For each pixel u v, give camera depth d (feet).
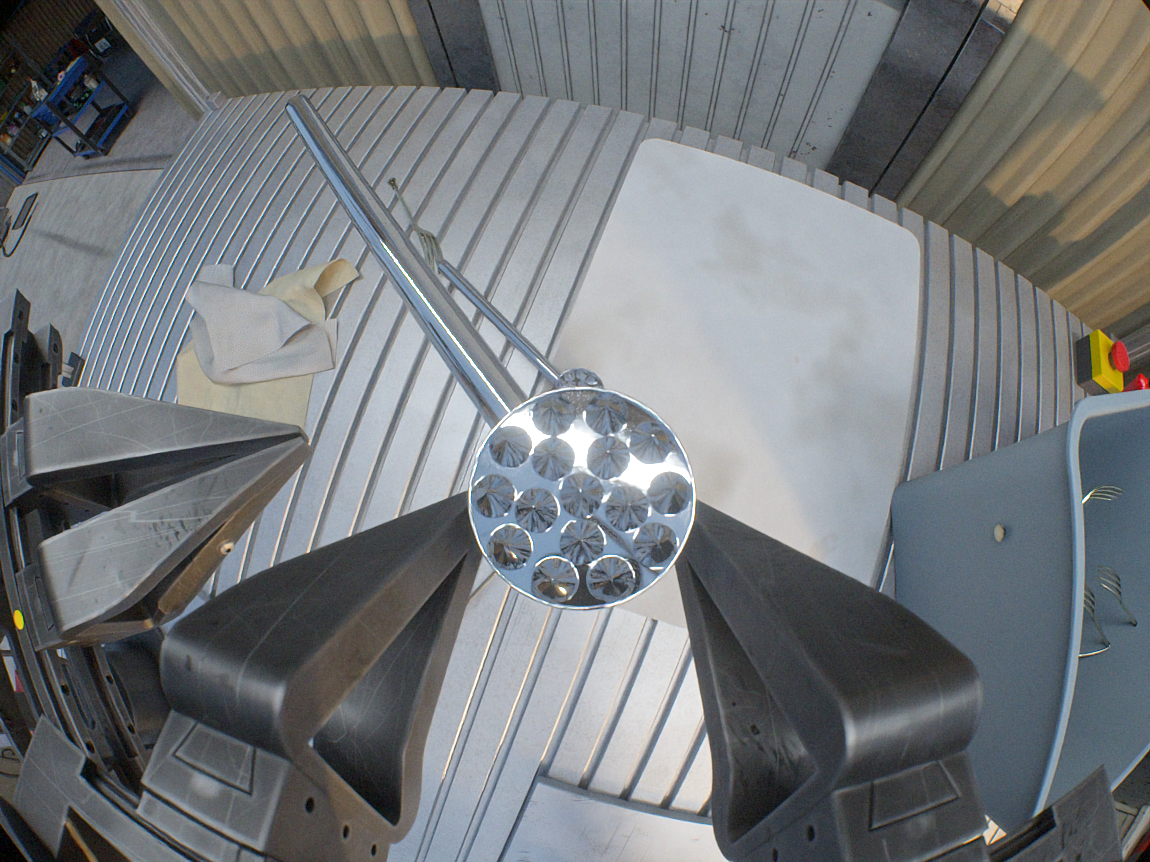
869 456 1.375
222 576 1.423
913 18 1.143
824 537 1.338
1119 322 1.777
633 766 1.247
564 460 0.297
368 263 1.616
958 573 0.928
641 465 0.302
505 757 1.305
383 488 1.453
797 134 2.188
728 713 0.236
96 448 0.228
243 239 1.703
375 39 2.229
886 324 1.454
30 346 0.270
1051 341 1.412
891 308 1.464
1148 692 0.482
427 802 1.241
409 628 0.274
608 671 1.313
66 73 3.512
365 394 1.532
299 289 1.514
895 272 1.490
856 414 1.403
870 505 1.345
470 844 1.234
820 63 1.673
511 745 1.280
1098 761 0.457
